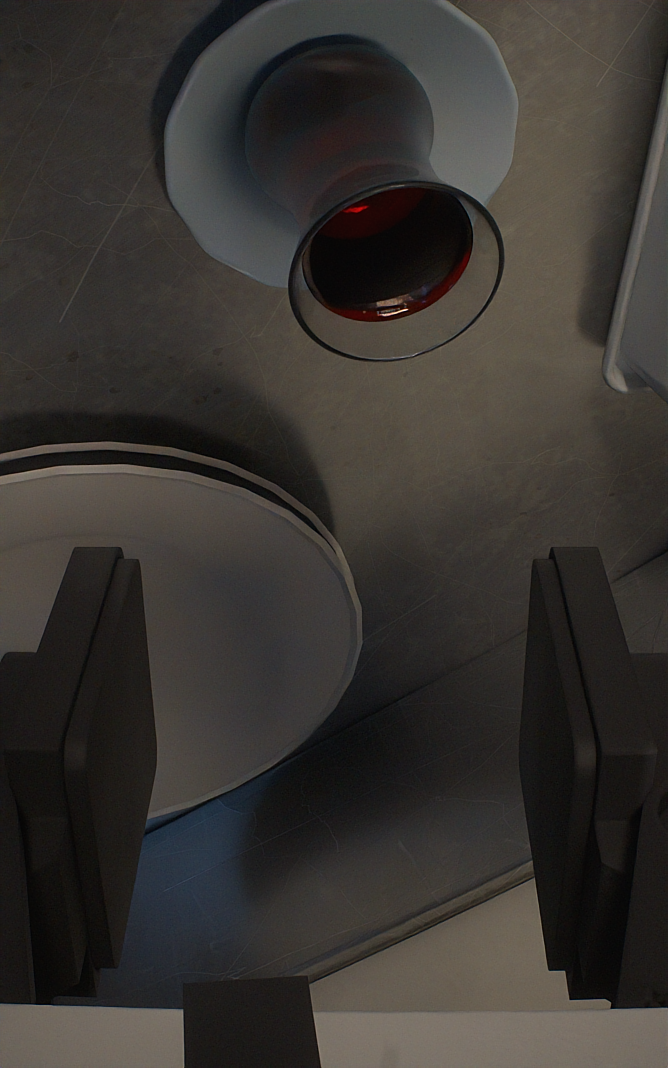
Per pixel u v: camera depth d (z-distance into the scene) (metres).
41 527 0.454
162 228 0.413
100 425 0.463
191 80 0.361
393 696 0.609
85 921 0.133
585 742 0.125
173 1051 0.086
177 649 0.531
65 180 0.393
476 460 0.513
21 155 0.384
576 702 0.130
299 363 0.462
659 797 0.120
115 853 0.140
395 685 0.603
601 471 0.532
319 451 0.493
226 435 0.479
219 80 0.368
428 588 0.560
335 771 0.607
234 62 0.365
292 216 0.412
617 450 0.525
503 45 0.391
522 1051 0.086
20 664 0.149
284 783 0.619
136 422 0.466
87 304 0.427
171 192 0.384
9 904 0.108
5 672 0.147
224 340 0.449
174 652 0.532
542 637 0.148
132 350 0.444
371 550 0.537
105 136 0.386
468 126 0.397
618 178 0.434
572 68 0.401
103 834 0.133
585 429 0.513
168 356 0.449
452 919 0.552
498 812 0.553
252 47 0.364
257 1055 0.085
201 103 0.371
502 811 0.552
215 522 0.467
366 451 0.498
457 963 0.540
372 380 0.474
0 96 0.369
